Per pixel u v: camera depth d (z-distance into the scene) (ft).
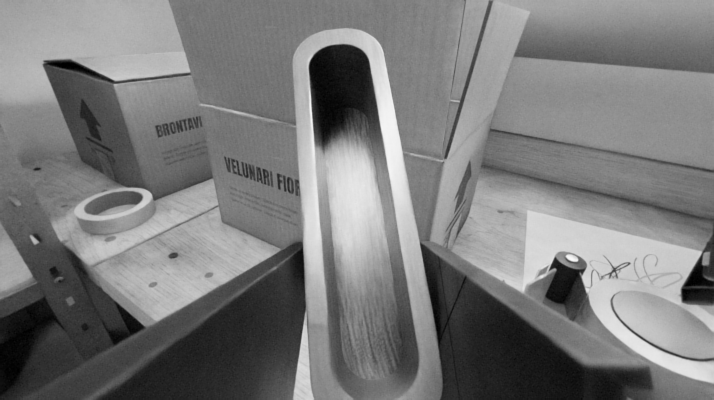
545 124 2.125
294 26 0.920
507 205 1.883
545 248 1.534
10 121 2.087
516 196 1.985
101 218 1.476
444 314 0.214
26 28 2.025
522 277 1.354
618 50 1.384
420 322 0.234
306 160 0.285
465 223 1.700
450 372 0.200
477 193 2.001
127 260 1.360
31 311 2.477
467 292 0.165
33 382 2.135
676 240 1.632
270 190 1.326
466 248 1.514
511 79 2.127
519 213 1.809
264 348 0.173
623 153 1.954
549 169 2.165
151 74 1.604
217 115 1.301
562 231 1.665
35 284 1.268
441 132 0.851
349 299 0.342
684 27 1.228
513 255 1.480
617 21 1.318
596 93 1.919
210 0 1.031
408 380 0.236
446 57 0.754
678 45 1.269
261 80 1.088
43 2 2.054
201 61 1.196
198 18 1.096
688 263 1.473
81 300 1.414
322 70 0.357
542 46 1.524
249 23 0.997
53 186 1.891
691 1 1.195
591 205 1.919
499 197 1.966
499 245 1.543
